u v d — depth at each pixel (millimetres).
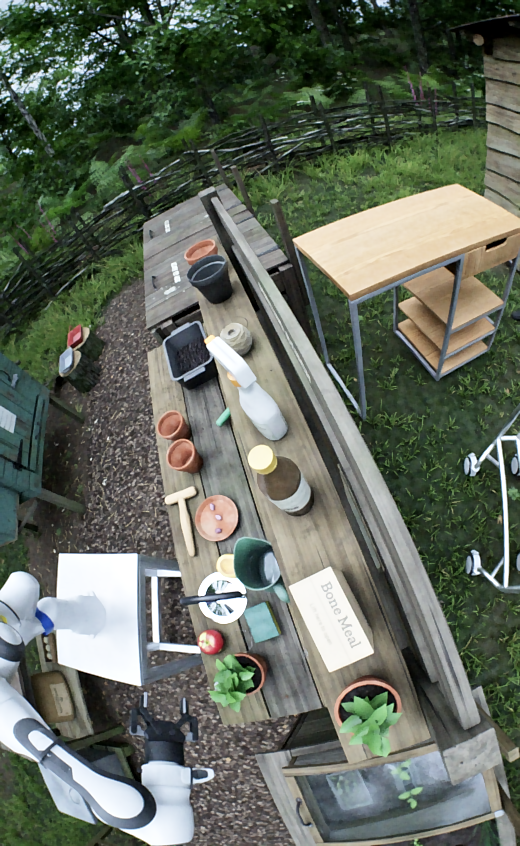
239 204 2038
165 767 327
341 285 1091
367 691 319
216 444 1093
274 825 833
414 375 1912
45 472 2567
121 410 2576
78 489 2327
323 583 339
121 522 2074
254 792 999
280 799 622
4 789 959
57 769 211
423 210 1190
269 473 392
